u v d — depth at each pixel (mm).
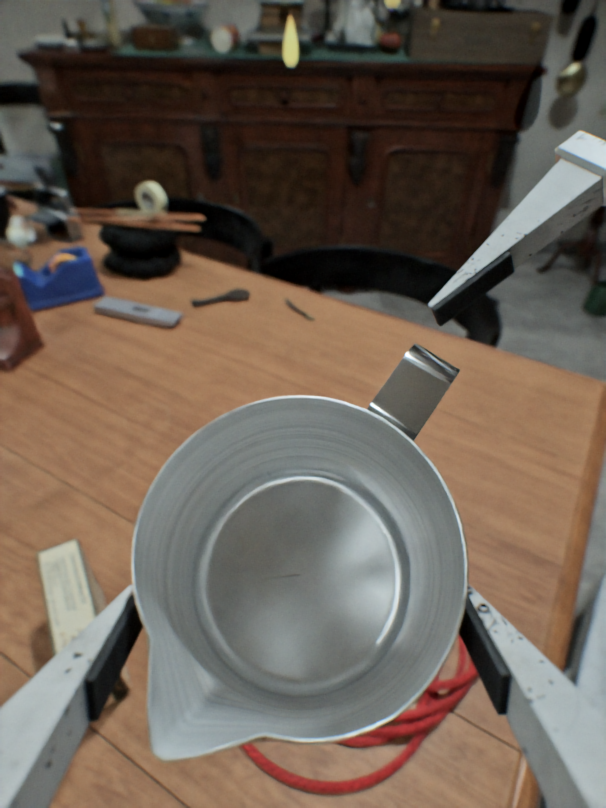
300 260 1043
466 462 623
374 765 388
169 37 1775
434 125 1937
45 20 2134
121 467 604
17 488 577
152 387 716
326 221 2197
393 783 380
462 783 381
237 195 2128
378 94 1878
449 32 1739
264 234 2247
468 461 624
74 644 106
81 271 855
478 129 1951
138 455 619
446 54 1781
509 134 1954
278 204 2157
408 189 2114
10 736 83
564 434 664
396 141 1985
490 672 104
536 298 2437
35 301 846
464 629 121
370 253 1058
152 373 739
